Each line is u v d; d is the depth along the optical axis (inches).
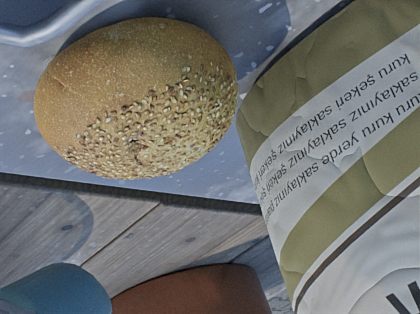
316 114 10.53
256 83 11.61
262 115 11.44
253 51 11.26
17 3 7.54
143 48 9.15
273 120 11.19
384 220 9.46
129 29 9.19
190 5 9.85
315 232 10.28
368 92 10.00
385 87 9.84
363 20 10.30
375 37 10.11
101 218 16.71
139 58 9.13
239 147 13.92
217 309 20.82
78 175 12.98
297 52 10.99
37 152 11.90
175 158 10.29
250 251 21.81
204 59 9.58
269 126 11.27
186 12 9.95
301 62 10.90
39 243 16.88
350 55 10.31
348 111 10.15
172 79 9.30
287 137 10.91
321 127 10.43
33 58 9.80
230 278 21.67
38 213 15.55
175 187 14.60
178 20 10.05
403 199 9.34
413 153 9.38
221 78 9.90
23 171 12.29
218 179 14.88
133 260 19.59
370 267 9.49
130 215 17.04
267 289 25.97
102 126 9.41
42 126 9.85
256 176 11.70
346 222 9.87
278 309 157.43
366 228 9.63
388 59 9.90
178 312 20.62
